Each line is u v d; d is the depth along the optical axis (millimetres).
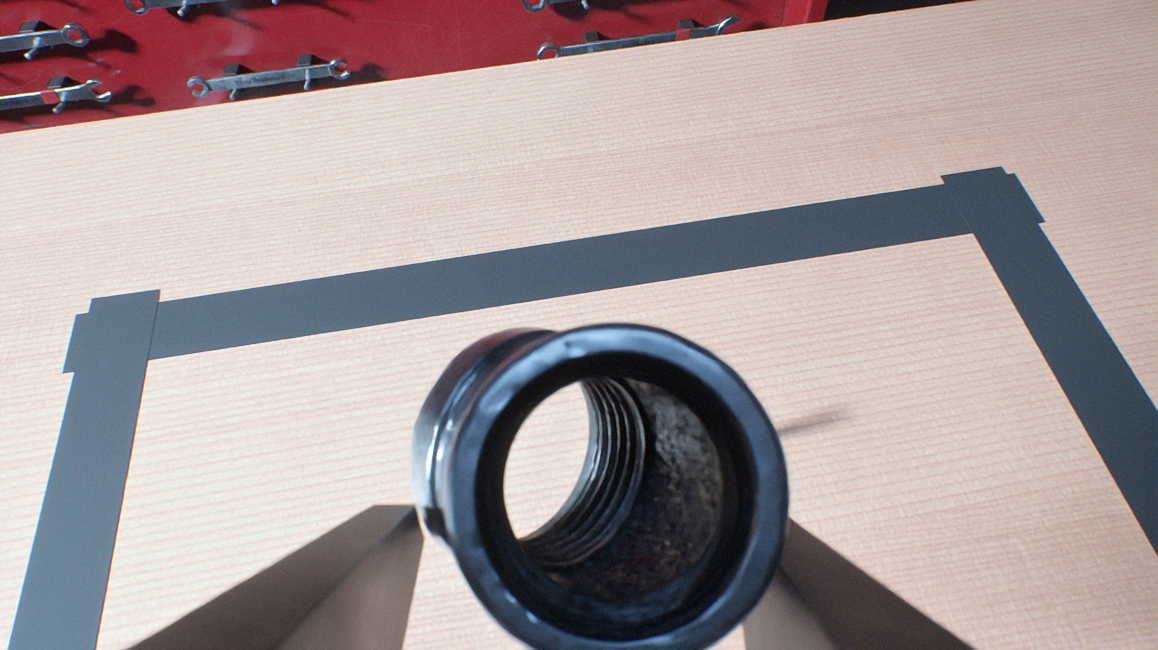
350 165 415
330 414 334
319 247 385
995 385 329
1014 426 319
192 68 736
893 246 371
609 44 757
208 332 360
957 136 408
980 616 279
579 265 372
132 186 413
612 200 394
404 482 316
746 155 407
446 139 422
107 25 695
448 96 441
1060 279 357
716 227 381
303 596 78
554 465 317
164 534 308
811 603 77
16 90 728
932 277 360
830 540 296
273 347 354
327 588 80
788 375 336
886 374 334
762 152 408
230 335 358
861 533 297
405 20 732
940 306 352
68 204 407
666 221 385
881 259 367
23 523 313
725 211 387
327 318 361
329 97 445
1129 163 394
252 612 74
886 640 69
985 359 336
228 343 356
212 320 363
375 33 737
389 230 389
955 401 326
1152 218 374
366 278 373
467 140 421
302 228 392
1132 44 442
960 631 277
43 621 291
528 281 368
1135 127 407
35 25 677
